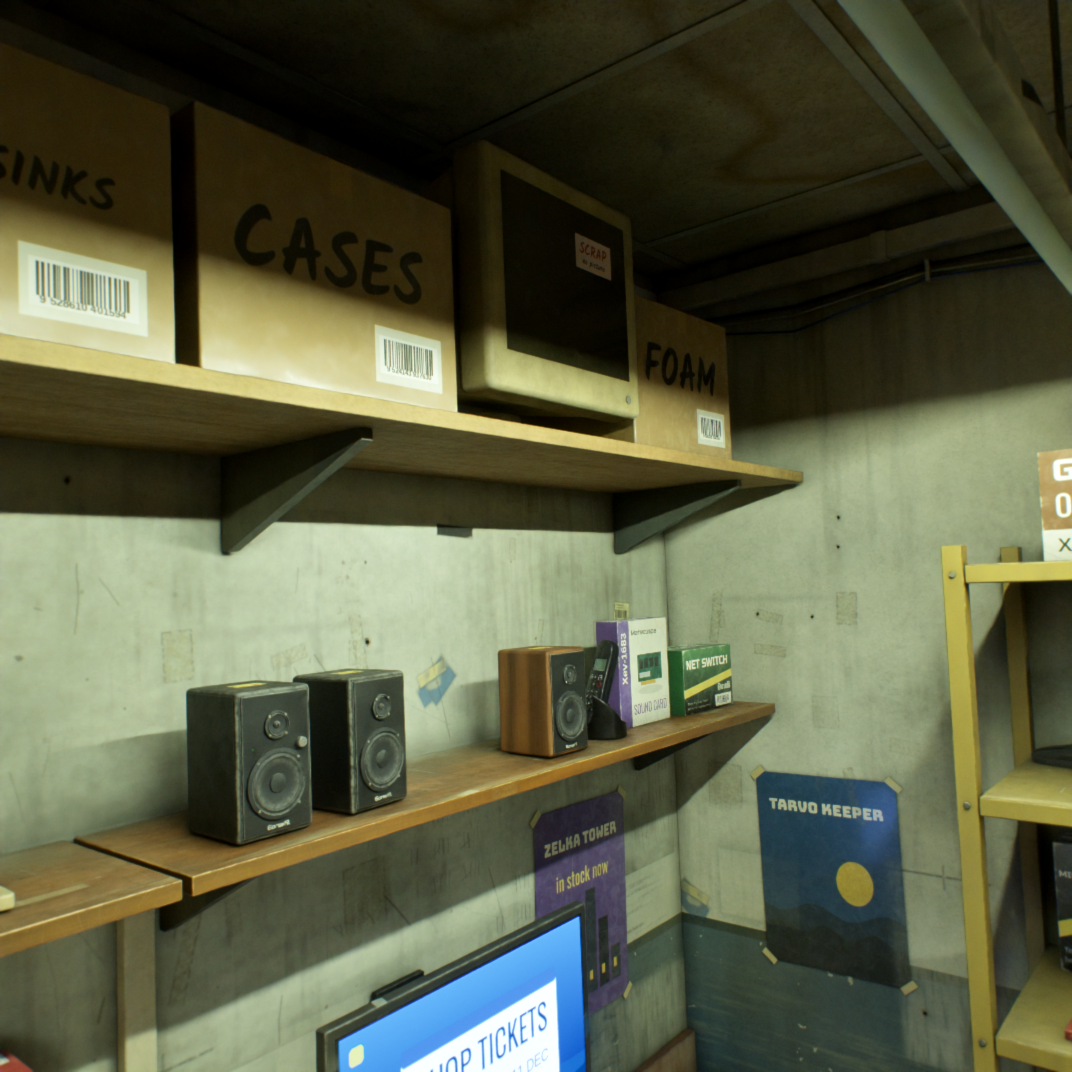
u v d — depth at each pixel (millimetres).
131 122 821
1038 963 1533
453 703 1568
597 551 1929
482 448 1253
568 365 1280
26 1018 1019
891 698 1801
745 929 1996
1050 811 1260
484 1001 1323
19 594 1040
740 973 2002
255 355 910
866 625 1835
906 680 1783
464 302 1178
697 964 2071
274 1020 1261
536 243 1237
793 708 1931
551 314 1254
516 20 1157
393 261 1067
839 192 1720
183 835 1050
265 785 1012
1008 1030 1316
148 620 1155
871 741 1825
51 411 901
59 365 739
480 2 1119
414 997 1222
